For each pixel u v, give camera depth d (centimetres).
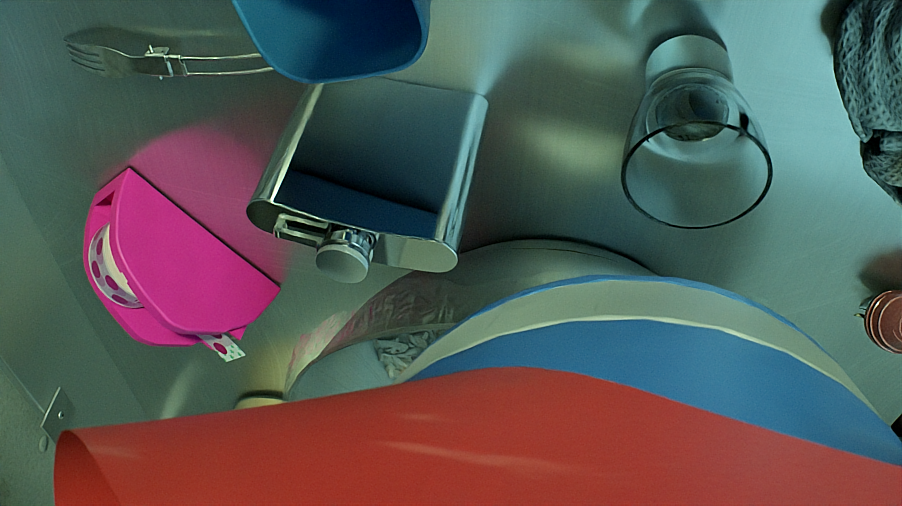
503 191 44.2
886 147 34.8
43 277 57.6
